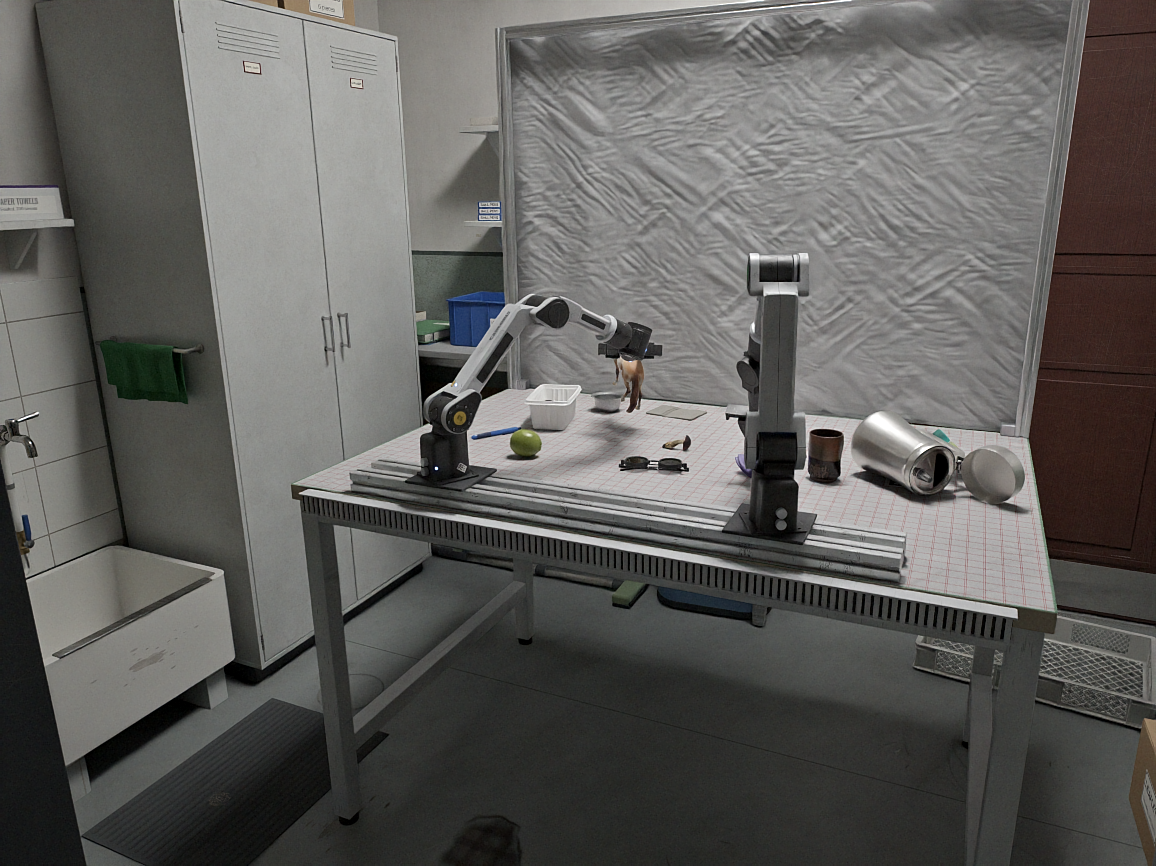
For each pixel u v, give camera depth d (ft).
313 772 7.047
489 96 10.872
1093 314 8.657
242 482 7.747
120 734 7.608
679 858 6.110
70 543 8.055
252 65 7.347
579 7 10.087
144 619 7.022
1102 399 8.802
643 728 7.579
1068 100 5.849
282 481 8.205
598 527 4.835
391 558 9.952
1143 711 7.407
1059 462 9.126
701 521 4.643
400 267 9.526
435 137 11.357
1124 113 8.109
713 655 8.736
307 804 6.686
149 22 6.748
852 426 6.879
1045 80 5.982
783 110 6.748
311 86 8.005
